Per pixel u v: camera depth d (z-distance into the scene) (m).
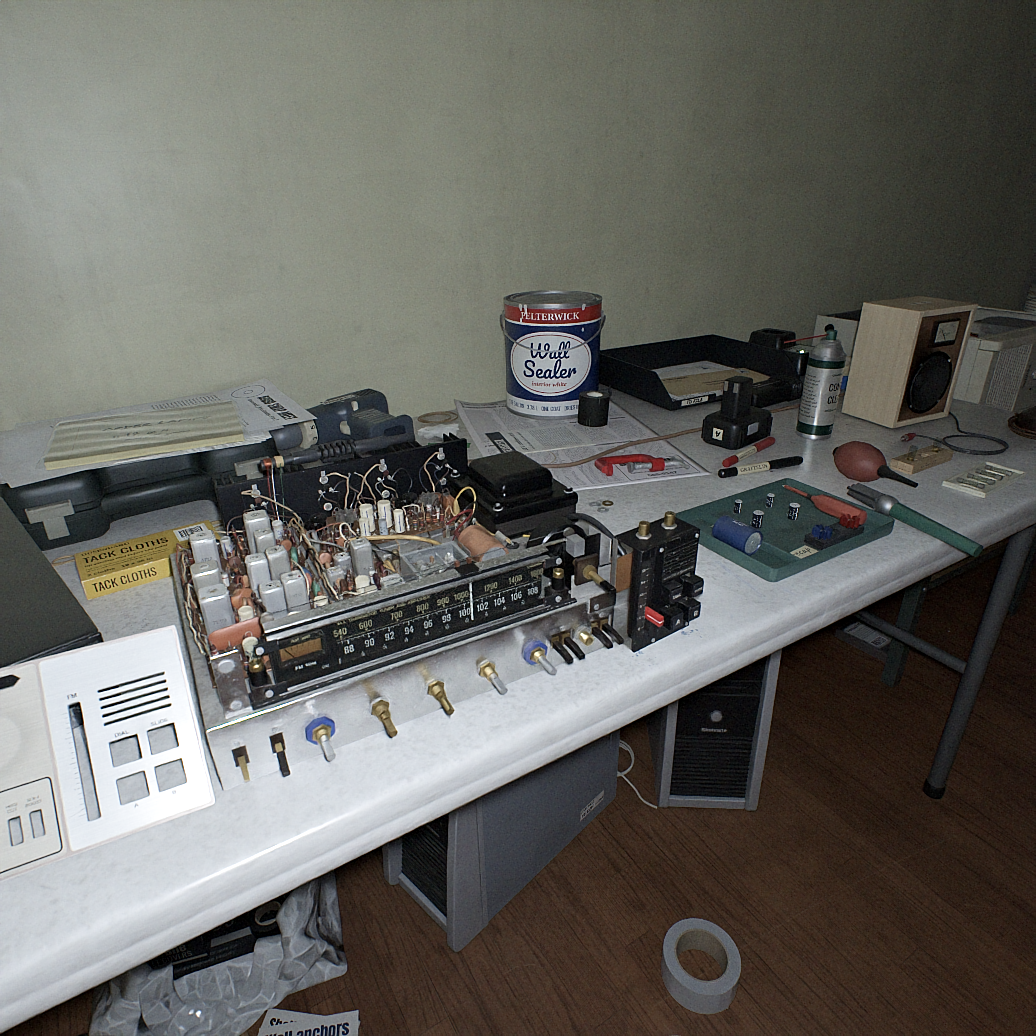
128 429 0.831
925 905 1.153
